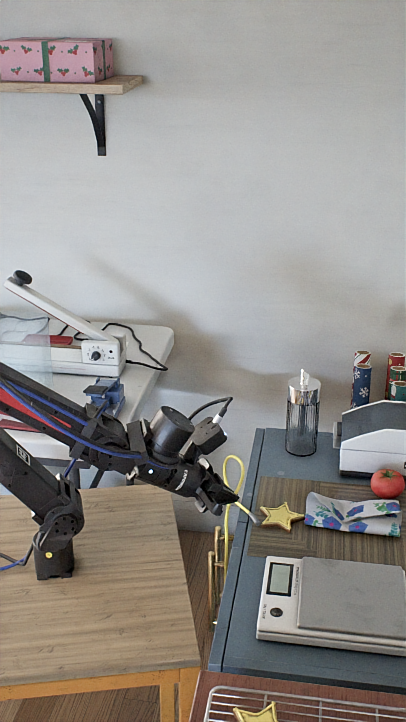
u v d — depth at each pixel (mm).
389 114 2101
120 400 1896
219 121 2175
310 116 2133
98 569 1311
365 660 1134
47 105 2230
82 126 2238
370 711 980
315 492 1499
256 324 2394
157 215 2307
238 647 1155
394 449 1500
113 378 2062
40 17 2139
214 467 2617
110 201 2312
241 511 1451
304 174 2196
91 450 1209
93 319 2471
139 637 1177
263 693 981
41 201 2344
